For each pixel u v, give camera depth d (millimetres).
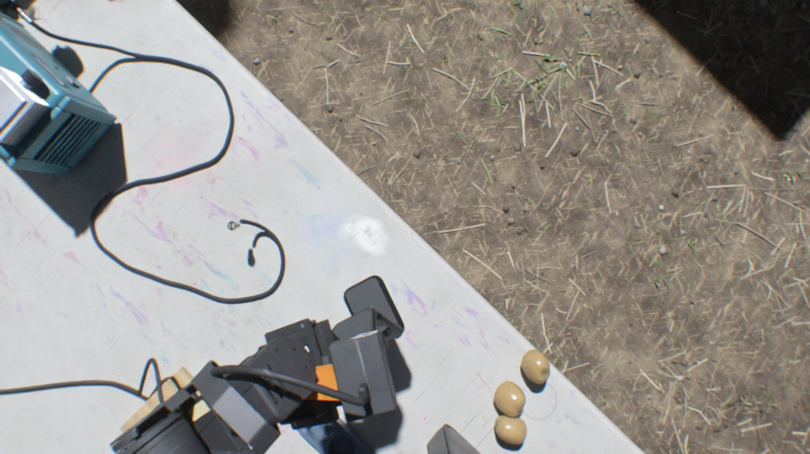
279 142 928
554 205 1664
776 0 1676
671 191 1664
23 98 745
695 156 1666
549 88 1672
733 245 1660
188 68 931
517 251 1662
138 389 919
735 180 1664
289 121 928
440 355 919
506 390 882
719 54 1673
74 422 918
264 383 470
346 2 1679
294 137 928
